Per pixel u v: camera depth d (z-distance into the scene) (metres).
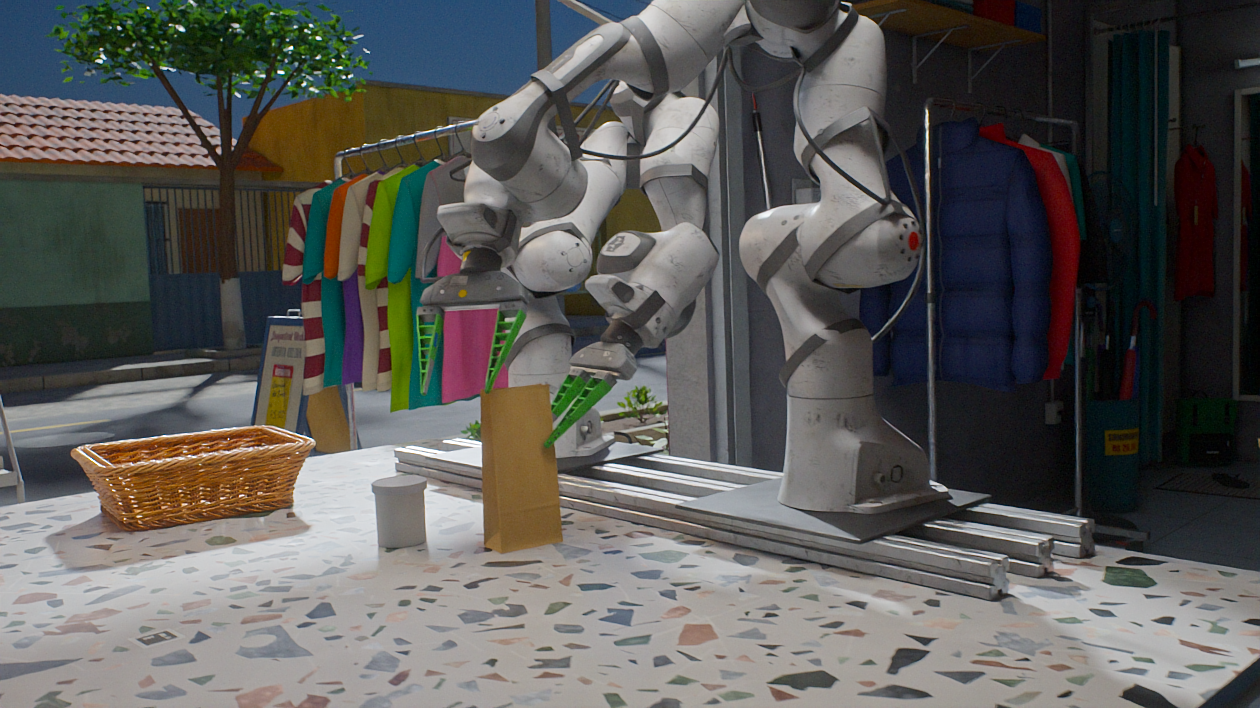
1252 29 5.104
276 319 5.152
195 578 1.319
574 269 1.732
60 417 8.786
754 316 3.058
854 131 1.342
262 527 1.576
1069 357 3.322
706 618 1.101
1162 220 4.487
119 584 1.305
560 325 1.812
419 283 3.167
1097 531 3.777
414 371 3.180
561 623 1.102
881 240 1.278
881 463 1.365
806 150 1.362
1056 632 1.023
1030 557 1.202
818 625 1.067
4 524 1.660
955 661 0.960
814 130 1.357
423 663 1.003
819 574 1.239
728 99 2.807
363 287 3.435
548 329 1.793
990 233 2.994
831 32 1.361
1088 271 3.367
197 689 0.960
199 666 1.017
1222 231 5.266
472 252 1.421
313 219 3.591
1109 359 4.279
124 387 11.133
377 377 3.386
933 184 3.108
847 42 1.355
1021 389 4.255
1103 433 4.309
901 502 1.353
